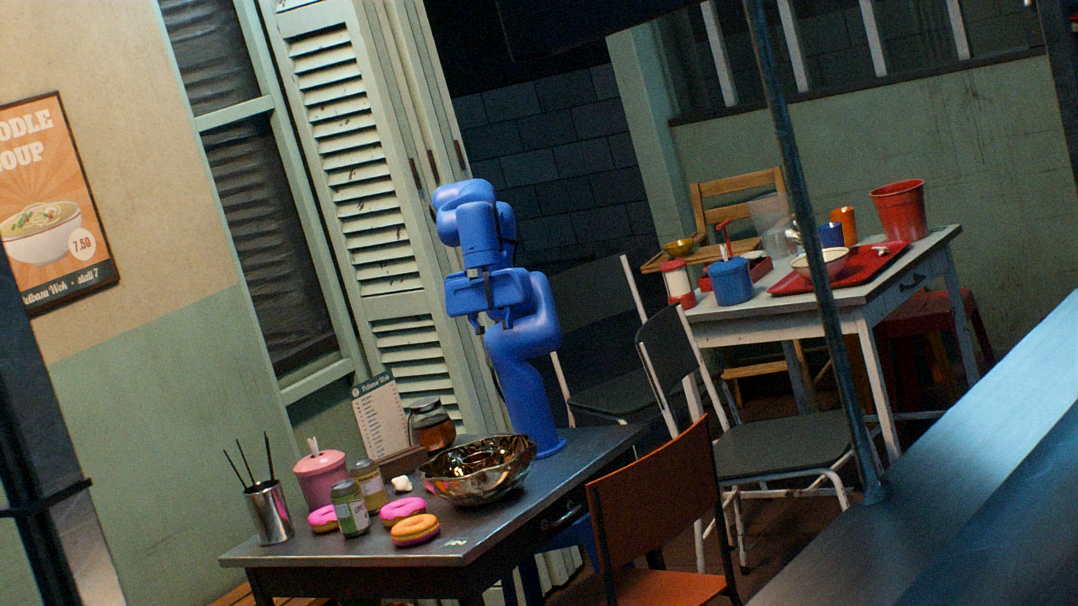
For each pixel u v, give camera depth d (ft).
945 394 19.488
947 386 18.828
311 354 16.034
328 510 12.287
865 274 15.388
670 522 11.124
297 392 15.674
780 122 2.938
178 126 14.750
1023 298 19.096
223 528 14.725
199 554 14.487
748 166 20.560
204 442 14.647
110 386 13.916
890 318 17.583
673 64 24.776
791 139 2.946
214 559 14.613
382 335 16.298
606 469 12.387
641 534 10.959
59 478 2.887
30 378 2.860
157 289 14.398
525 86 32.063
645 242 31.653
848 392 3.036
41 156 13.543
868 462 3.063
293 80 15.772
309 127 15.869
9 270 2.847
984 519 2.886
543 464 12.320
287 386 15.795
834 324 3.011
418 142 15.718
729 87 20.472
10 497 2.859
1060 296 18.840
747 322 15.615
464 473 11.866
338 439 16.257
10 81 13.427
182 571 14.325
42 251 13.466
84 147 13.935
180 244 14.643
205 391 14.710
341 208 16.045
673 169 20.980
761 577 15.661
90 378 13.766
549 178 32.439
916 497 3.034
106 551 2.949
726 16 29.178
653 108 20.753
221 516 14.720
